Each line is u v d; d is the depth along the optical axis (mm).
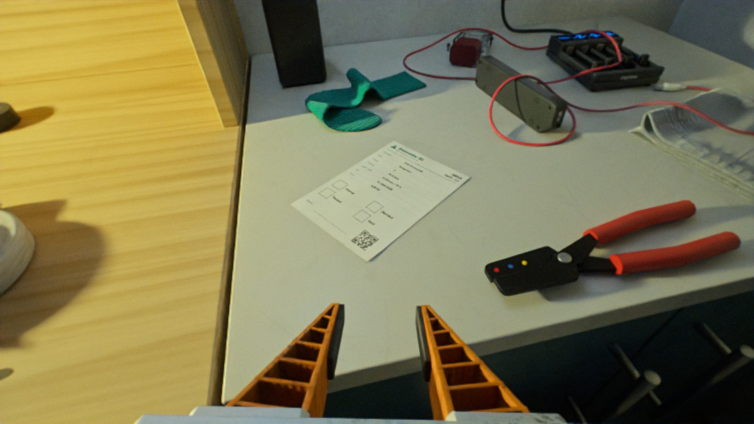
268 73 579
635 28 681
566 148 407
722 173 352
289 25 481
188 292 282
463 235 316
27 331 261
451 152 407
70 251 316
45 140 450
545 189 357
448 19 677
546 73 550
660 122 398
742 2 657
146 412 220
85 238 327
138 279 292
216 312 268
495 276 276
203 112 491
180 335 256
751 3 644
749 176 341
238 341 251
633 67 512
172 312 269
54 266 304
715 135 401
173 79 572
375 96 511
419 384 299
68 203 362
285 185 373
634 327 322
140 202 360
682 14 762
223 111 445
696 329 352
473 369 100
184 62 609
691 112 420
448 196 354
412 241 313
